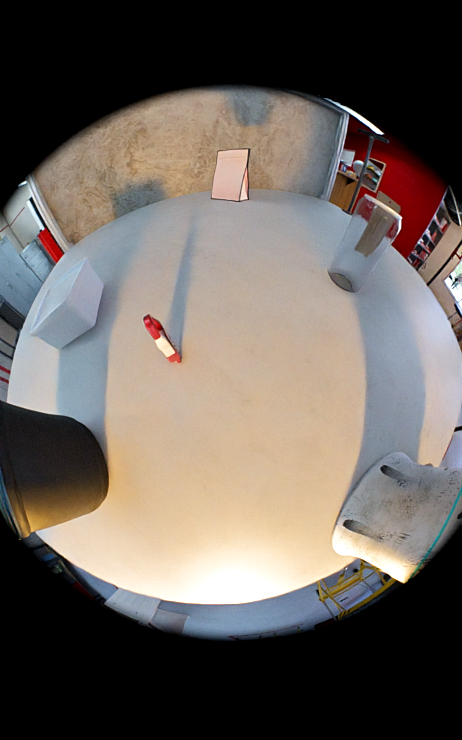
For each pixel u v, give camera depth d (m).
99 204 0.314
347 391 0.146
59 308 0.110
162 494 0.109
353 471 0.114
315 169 0.370
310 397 0.145
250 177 0.455
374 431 0.128
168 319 0.178
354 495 0.097
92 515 0.081
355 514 0.079
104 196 0.291
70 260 0.313
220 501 0.110
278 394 0.147
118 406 0.140
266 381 0.152
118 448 0.124
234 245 0.239
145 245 0.258
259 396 0.146
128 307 0.188
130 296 0.196
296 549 0.081
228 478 0.119
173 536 0.089
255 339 0.168
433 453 0.095
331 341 0.168
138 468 0.118
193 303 0.186
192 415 0.140
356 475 0.111
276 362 0.158
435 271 1.359
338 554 0.065
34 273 0.949
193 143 0.208
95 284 0.178
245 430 0.135
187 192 0.477
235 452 0.128
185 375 0.153
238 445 0.130
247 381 0.152
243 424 0.137
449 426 0.103
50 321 0.112
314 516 0.098
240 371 0.155
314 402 0.143
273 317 0.178
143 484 0.112
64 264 0.313
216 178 0.318
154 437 0.131
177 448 0.128
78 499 0.053
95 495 0.074
